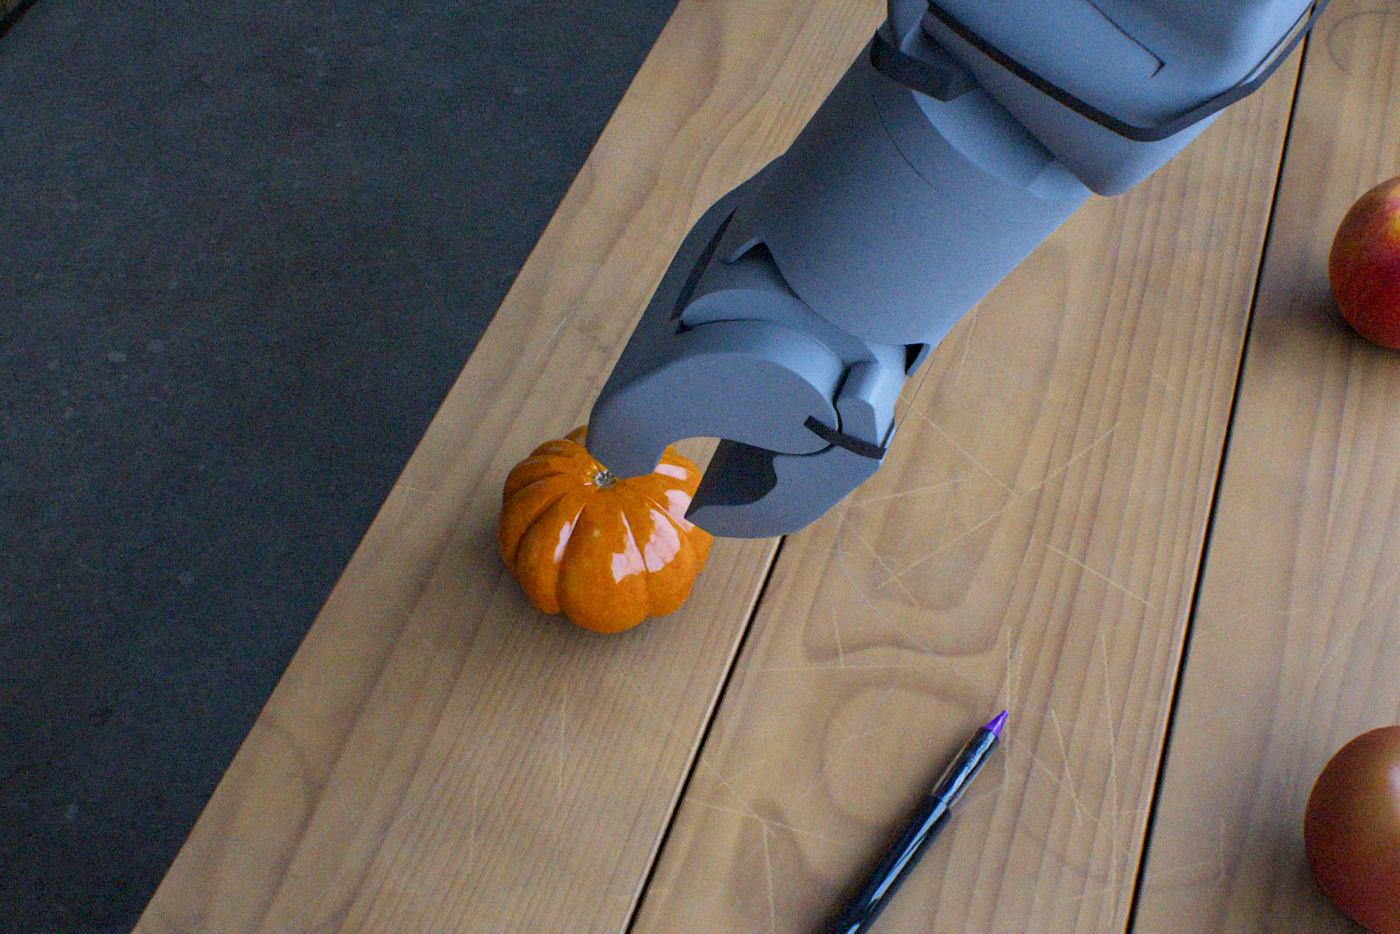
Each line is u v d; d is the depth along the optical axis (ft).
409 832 2.038
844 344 1.566
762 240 1.545
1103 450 2.409
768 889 1.990
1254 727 2.124
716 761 2.097
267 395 6.068
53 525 5.704
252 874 2.005
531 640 2.211
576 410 2.461
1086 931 1.955
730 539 2.312
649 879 2.023
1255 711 2.138
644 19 7.448
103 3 7.541
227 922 1.967
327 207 6.691
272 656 5.371
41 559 5.615
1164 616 2.230
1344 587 2.258
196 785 5.084
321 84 7.175
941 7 1.235
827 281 1.488
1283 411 2.453
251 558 5.613
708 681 2.170
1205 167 2.788
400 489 2.370
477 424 2.445
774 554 2.303
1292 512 2.337
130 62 7.275
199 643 5.403
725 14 3.055
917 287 1.451
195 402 6.048
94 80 7.199
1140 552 2.295
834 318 1.518
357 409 6.024
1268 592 2.253
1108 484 2.370
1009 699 2.151
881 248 1.424
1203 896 1.982
